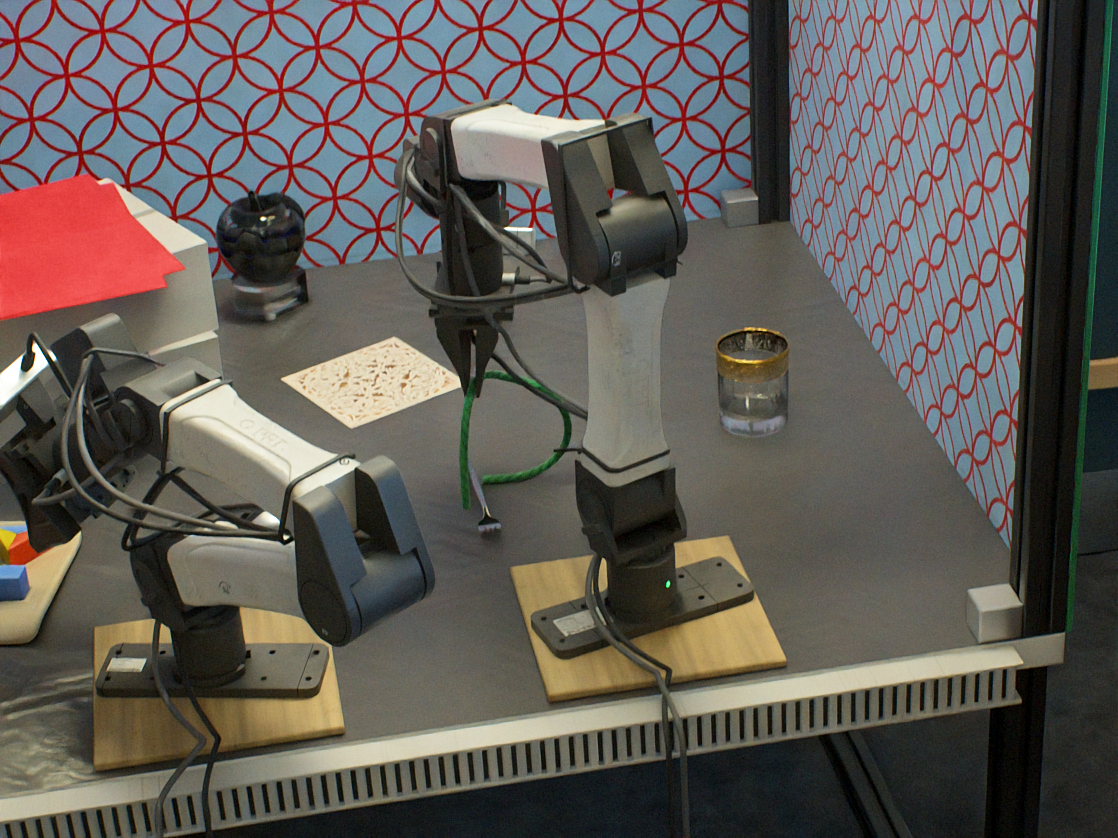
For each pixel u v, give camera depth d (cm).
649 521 202.8
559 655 201.5
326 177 272.7
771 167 279.3
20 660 207.6
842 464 230.1
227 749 193.7
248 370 255.2
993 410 213.9
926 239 227.3
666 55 273.1
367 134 271.0
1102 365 332.0
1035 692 206.5
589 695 197.9
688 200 282.9
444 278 215.4
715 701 196.9
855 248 254.1
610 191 280.3
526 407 244.2
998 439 213.6
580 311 263.6
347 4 262.9
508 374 223.4
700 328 258.2
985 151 205.9
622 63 272.5
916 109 224.7
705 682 198.9
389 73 267.9
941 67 215.1
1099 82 176.8
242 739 193.9
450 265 210.8
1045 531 197.8
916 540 217.0
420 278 273.7
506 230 208.1
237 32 262.2
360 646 206.6
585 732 194.3
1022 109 194.9
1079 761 306.2
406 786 193.8
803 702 197.1
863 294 253.4
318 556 173.2
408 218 277.2
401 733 194.8
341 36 264.6
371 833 301.1
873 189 243.7
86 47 259.8
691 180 281.6
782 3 268.3
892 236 239.0
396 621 209.8
